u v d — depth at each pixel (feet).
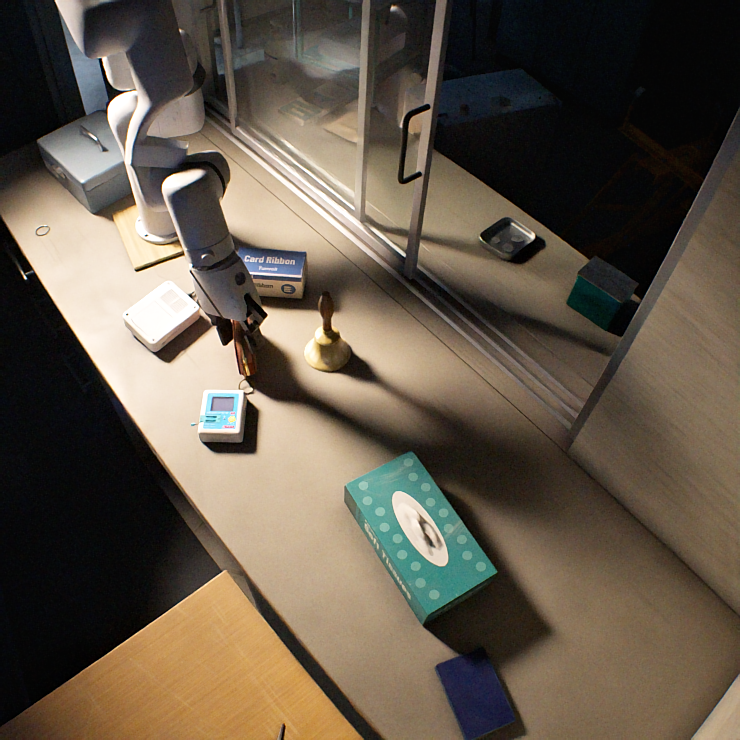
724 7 9.128
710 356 2.345
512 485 3.320
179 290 3.799
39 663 5.107
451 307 3.992
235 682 3.296
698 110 10.663
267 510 3.168
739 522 2.646
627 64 9.811
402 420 3.515
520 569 3.055
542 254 4.341
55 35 8.017
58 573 5.899
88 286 3.962
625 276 3.854
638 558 3.106
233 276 3.127
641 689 2.719
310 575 2.988
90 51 2.564
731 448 2.484
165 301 3.744
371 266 4.176
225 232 3.051
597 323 3.975
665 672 2.765
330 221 4.402
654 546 3.146
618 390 2.873
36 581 5.827
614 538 3.166
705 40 9.759
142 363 3.638
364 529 3.074
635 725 2.620
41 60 8.132
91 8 2.458
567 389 3.674
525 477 3.350
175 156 2.986
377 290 4.056
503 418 3.556
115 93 6.189
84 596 5.793
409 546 2.891
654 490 3.022
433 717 2.634
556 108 6.353
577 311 4.040
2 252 8.392
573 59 10.586
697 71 10.230
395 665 2.763
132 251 4.119
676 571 3.068
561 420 3.558
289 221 4.389
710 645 2.841
